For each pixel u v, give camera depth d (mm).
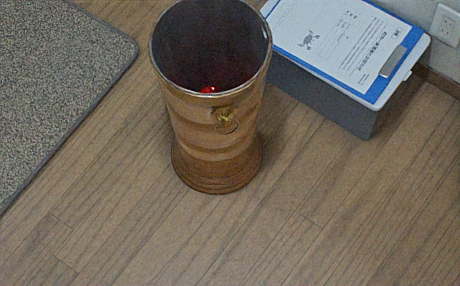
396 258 2161
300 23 2201
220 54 2052
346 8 2217
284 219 2204
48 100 2337
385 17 2205
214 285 2139
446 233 2185
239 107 1863
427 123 2305
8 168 2259
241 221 2204
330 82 2141
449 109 2320
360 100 2120
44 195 2238
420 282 2136
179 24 1924
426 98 2334
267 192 2234
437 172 2250
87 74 2366
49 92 2347
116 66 2373
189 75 2095
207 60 2073
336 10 2215
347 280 2140
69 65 2379
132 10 2454
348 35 2186
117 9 2456
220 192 2226
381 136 2292
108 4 2463
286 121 2312
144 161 2272
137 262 2164
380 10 2214
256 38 1918
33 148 2281
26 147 2283
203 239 2186
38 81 2359
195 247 2178
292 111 2324
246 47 1983
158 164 2268
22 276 2154
